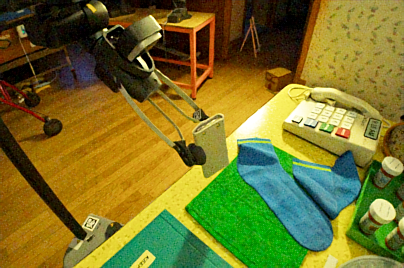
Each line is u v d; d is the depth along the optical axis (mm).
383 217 320
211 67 2263
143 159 1493
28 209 1187
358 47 640
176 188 460
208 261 321
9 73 2628
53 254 1001
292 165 496
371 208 342
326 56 724
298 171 477
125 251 332
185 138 1647
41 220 1139
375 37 592
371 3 555
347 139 487
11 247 1004
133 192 1294
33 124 1799
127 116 1865
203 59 2751
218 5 2326
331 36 681
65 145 1601
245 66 2584
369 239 333
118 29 318
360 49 639
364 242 344
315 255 349
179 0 1719
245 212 412
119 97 2097
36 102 1995
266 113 657
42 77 2389
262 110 669
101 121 1817
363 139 478
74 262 842
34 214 1165
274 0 3489
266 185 455
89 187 1319
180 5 1780
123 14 1970
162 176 1382
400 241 312
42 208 1197
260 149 513
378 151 528
